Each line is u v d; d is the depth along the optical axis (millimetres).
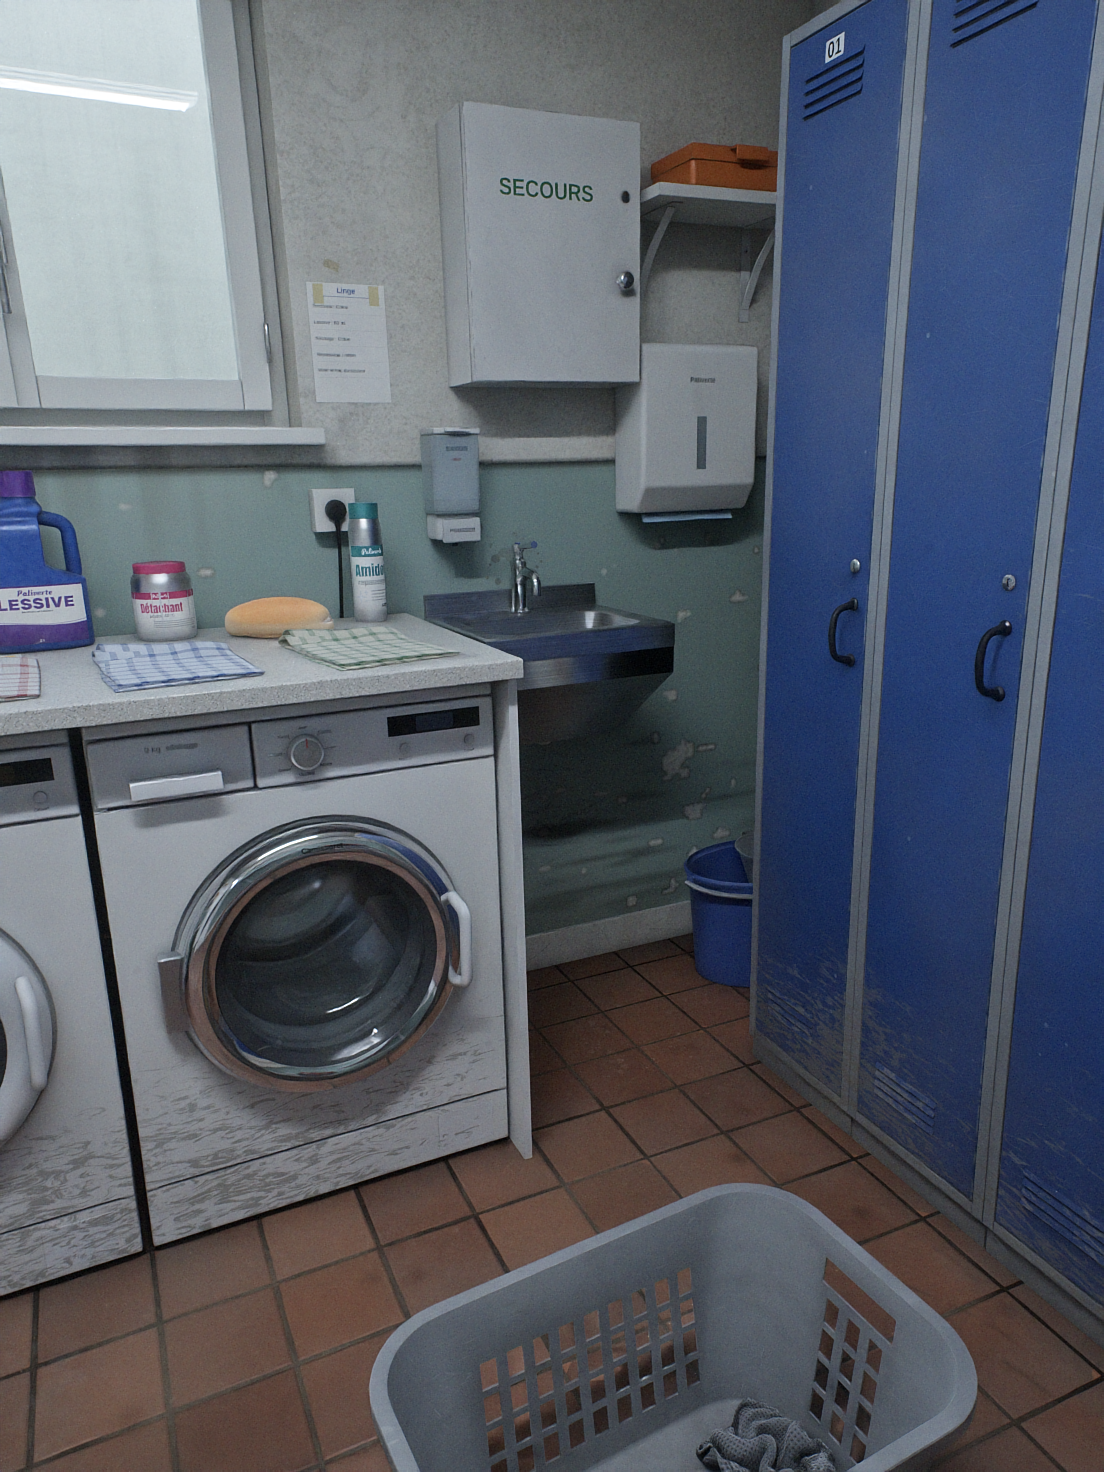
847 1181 1771
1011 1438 1319
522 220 1951
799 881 1900
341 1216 1716
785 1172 1795
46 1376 1442
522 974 1748
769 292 2369
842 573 1685
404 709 1599
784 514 1800
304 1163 1718
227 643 1782
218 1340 1486
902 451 1534
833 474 1674
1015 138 1305
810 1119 1935
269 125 1912
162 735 1462
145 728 1450
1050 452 1311
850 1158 1827
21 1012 1428
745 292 2340
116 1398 1404
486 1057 1816
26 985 1410
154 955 1532
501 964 1785
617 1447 1298
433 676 1525
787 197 1693
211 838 1526
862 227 1552
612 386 2206
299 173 1915
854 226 1566
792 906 1930
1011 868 1452
